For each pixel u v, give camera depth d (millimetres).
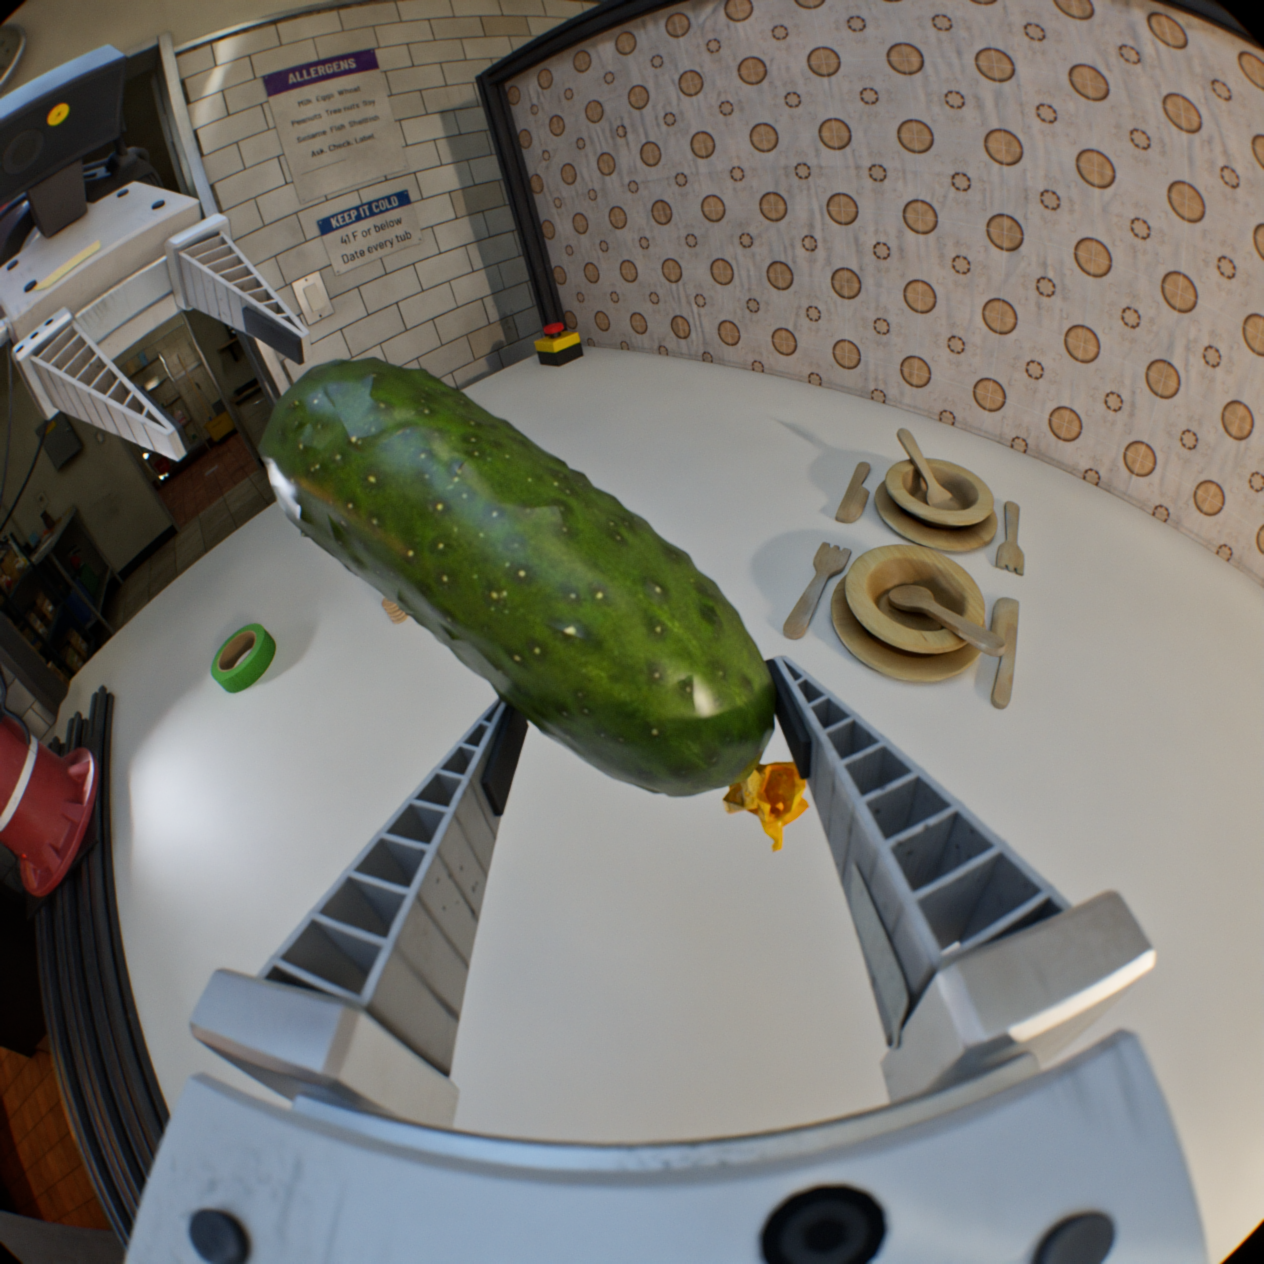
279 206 691
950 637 322
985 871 52
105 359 85
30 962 564
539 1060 223
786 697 103
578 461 652
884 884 56
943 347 518
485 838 93
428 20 573
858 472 519
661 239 714
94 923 261
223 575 684
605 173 675
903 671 338
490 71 567
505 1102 206
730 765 97
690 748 91
